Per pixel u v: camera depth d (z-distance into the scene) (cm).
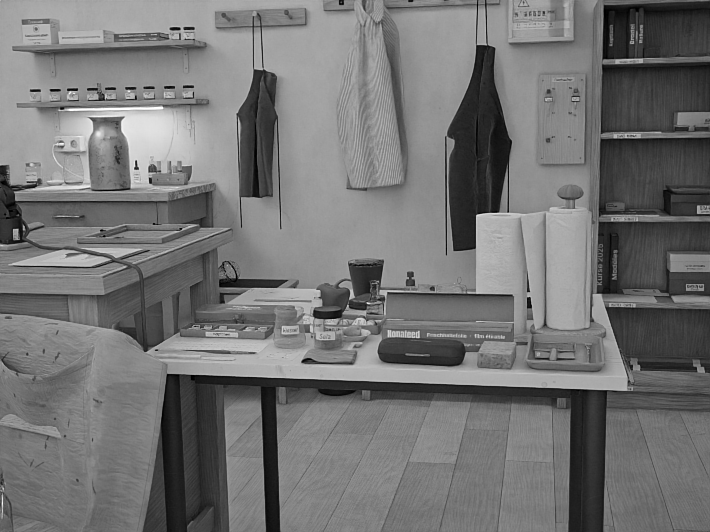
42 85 434.8
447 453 331.2
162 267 201.5
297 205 420.5
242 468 320.6
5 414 175.3
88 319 179.7
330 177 415.6
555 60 389.2
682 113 369.3
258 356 176.9
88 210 381.1
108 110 430.6
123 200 374.7
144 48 418.8
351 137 392.9
